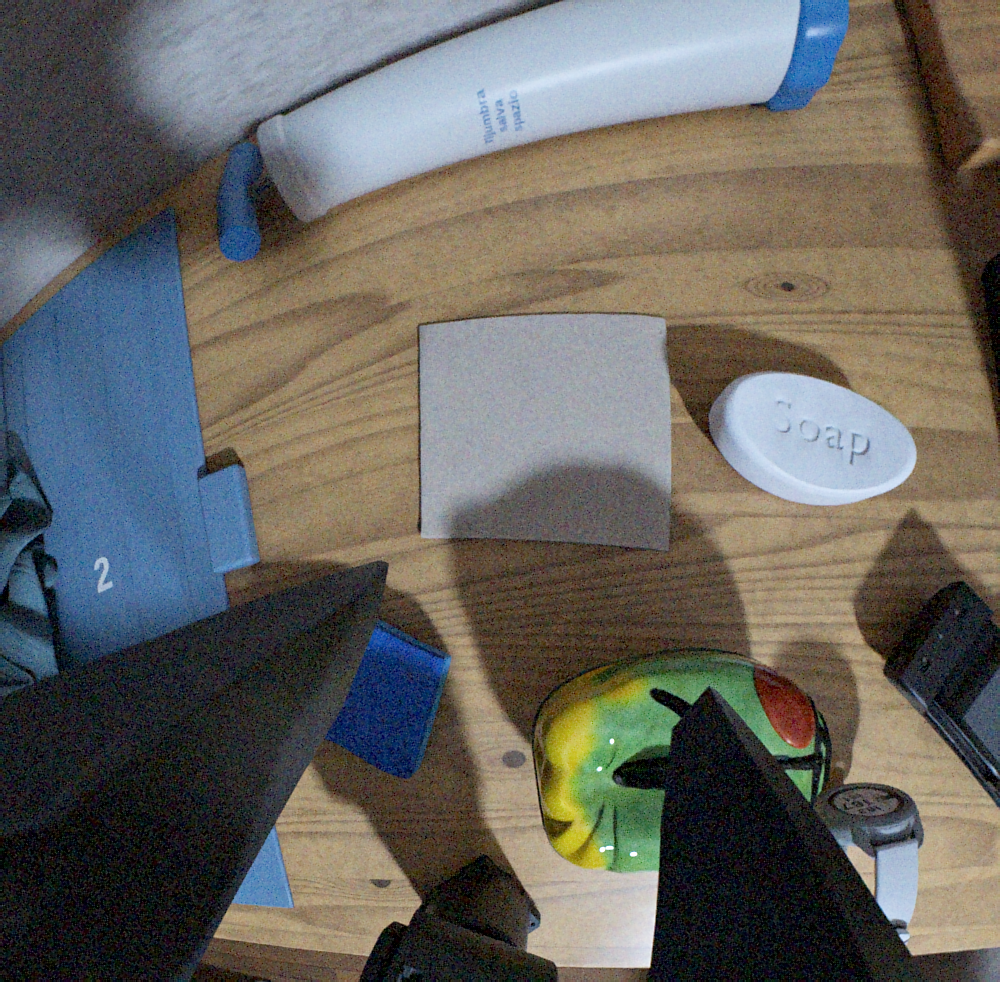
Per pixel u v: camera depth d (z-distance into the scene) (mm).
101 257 195
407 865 292
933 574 130
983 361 80
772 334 122
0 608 280
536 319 157
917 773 163
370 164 121
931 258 71
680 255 120
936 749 155
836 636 163
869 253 84
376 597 62
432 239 153
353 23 82
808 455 125
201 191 165
